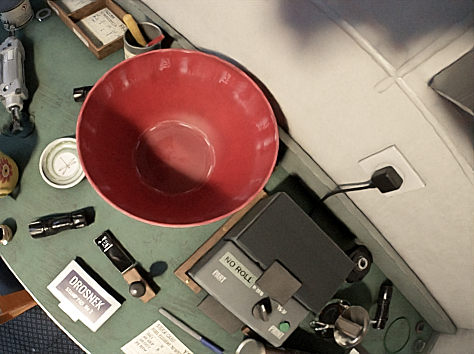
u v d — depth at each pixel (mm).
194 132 528
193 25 471
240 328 451
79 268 394
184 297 443
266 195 523
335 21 285
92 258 419
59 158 439
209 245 468
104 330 387
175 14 480
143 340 399
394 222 463
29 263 381
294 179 565
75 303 375
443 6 186
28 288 367
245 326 447
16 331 954
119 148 452
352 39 290
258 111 440
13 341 929
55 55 495
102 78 356
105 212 447
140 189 456
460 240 359
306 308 412
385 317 504
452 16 186
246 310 385
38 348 965
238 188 434
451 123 264
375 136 370
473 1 159
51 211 418
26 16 472
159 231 465
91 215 438
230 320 429
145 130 498
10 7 412
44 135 448
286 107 467
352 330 442
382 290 531
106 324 392
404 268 502
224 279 390
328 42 317
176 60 421
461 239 356
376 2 235
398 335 530
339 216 538
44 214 413
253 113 451
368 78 313
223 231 481
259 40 395
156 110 495
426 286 512
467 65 175
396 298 555
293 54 372
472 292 400
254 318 384
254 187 392
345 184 497
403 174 364
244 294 391
